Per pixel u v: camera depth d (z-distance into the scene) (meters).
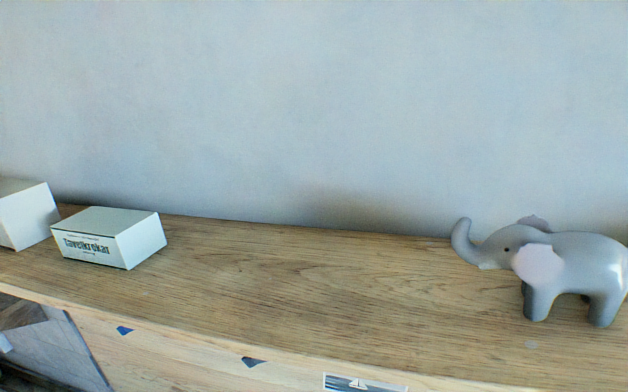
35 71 0.643
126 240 0.502
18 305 0.882
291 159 0.563
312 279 0.468
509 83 0.430
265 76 0.519
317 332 0.379
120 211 0.562
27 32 0.611
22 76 0.659
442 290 0.428
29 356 1.210
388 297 0.424
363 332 0.374
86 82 0.617
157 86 0.578
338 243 0.548
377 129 0.505
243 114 0.554
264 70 0.515
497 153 0.470
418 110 0.478
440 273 0.460
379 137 0.509
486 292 0.417
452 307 0.399
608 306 0.330
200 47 0.528
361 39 0.460
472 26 0.416
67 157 0.710
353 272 0.476
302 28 0.475
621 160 0.425
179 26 0.523
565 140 0.437
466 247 0.376
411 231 0.554
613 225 0.460
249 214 0.630
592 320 0.346
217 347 0.385
